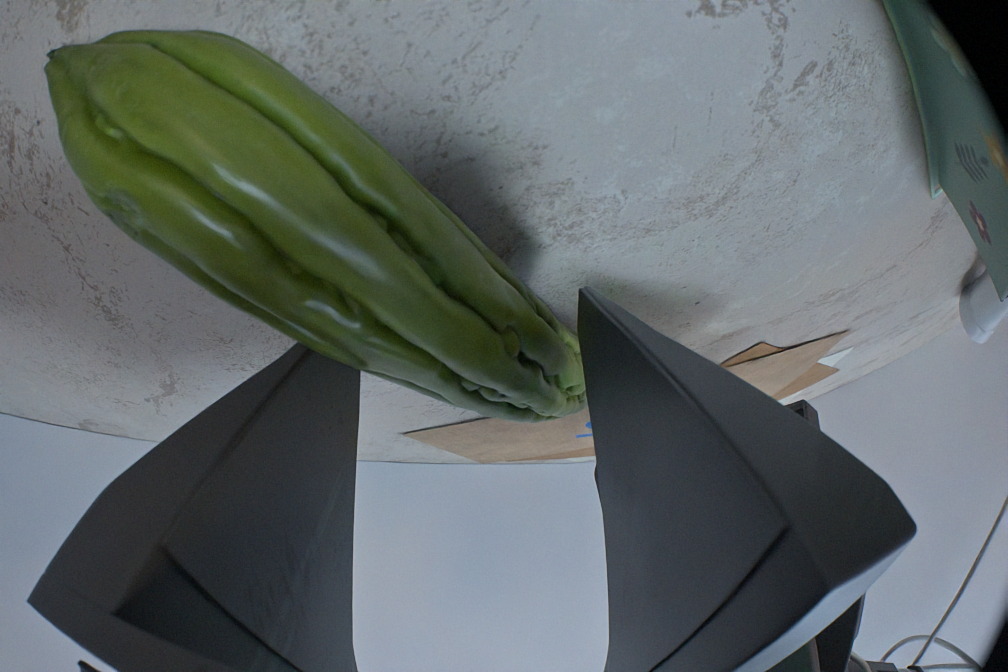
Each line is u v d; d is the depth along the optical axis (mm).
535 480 493
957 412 138
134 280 82
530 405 92
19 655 101
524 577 423
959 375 137
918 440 202
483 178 69
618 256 95
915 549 163
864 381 298
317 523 65
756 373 206
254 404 52
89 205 54
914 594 135
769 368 199
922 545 153
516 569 420
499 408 89
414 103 52
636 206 76
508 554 422
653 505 51
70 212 54
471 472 435
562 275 103
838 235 73
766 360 180
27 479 170
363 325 54
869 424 284
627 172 67
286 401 57
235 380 154
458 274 56
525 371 78
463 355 64
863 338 165
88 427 211
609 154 63
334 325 52
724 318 132
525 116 55
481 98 52
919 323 139
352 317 53
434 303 55
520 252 93
